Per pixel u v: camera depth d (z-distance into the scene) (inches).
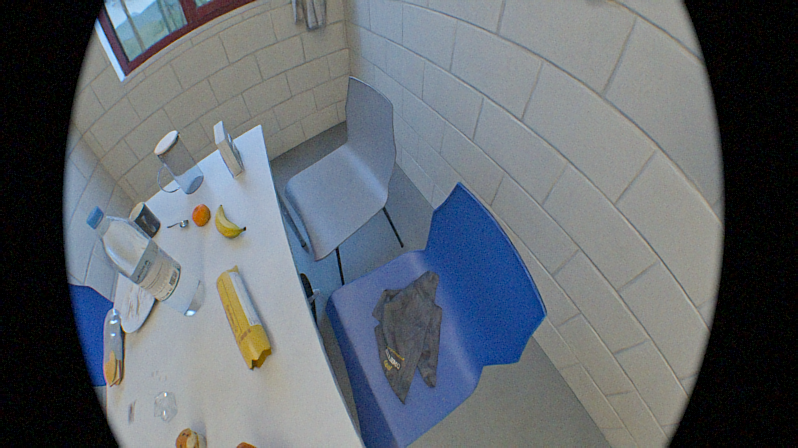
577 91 18.57
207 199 23.99
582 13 14.77
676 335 12.91
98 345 16.04
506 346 18.17
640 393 18.12
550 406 31.63
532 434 29.54
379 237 54.26
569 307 28.82
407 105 50.61
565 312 29.85
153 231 19.81
